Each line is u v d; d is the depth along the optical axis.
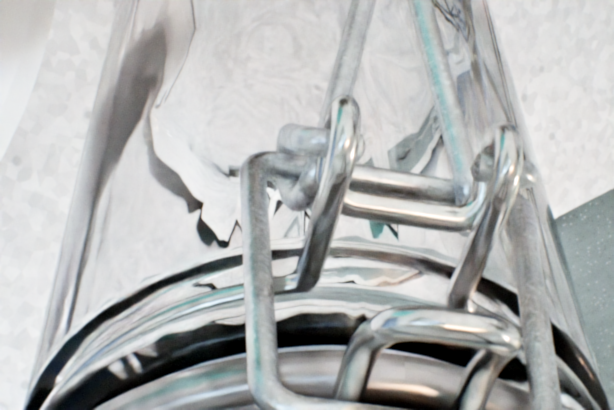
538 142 0.360
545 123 0.361
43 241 0.285
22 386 0.287
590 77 0.368
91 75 0.286
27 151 0.280
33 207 0.283
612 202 1.601
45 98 0.281
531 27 0.353
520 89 0.354
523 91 0.355
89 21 0.284
